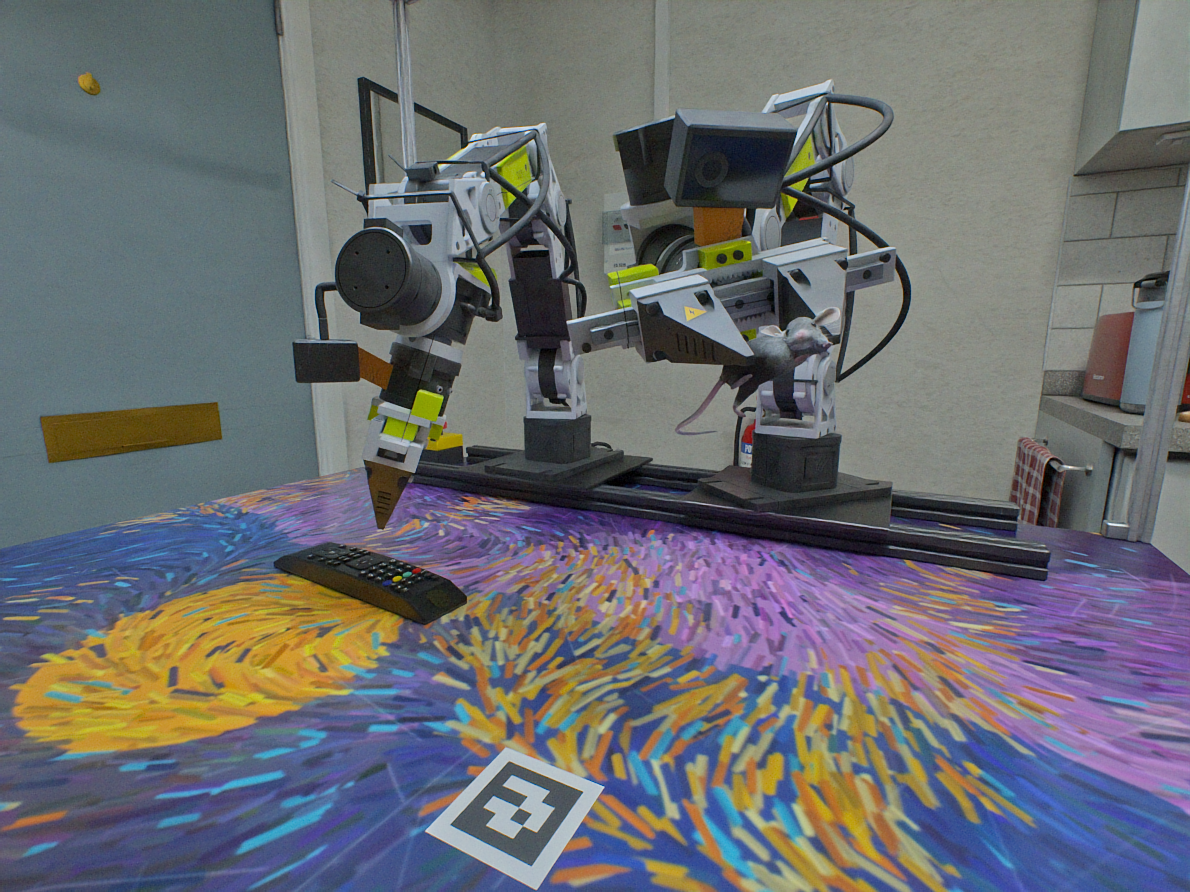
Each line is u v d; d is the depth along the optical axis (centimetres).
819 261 31.6
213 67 121.9
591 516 73.1
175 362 120.4
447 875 23.7
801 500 64.6
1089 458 103.3
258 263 133.9
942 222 146.6
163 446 119.5
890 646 41.6
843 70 151.4
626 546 62.3
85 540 64.2
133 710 34.3
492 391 215.2
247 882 23.4
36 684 37.0
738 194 34.2
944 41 140.3
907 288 53.5
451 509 76.2
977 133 140.2
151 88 112.5
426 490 86.2
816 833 25.7
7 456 98.7
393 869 23.9
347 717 33.7
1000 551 54.3
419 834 25.6
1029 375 143.3
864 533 59.8
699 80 169.0
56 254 102.1
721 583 52.6
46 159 99.8
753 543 63.2
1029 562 53.7
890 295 154.8
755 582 52.8
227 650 41.1
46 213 100.5
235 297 130.0
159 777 29.0
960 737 32.0
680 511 70.0
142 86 111.2
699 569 55.9
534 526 69.1
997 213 141.0
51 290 101.9
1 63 94.0
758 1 158.2
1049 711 34.2
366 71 155.0
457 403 198.6
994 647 41.5
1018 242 140.0
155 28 112.2
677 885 23.2
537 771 29.4
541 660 39.8
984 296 145.0
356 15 150.8
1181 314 59.2
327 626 44.6
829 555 59.6
